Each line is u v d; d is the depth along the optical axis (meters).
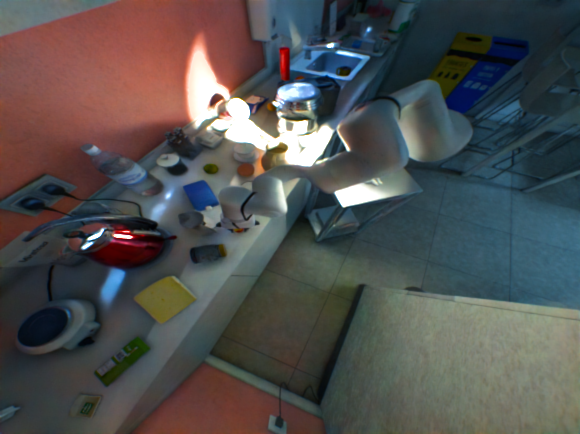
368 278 1.431
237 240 0.675
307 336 1.246
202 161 0.857
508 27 1.682
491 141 2.197
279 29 1.086
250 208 0.413
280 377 1.143
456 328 0.514
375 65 1.313
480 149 2.129
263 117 1.017
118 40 0.550
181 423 0.697
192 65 0.771
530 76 1.502
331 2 1.343
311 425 0.923
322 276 1.434
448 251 1.542
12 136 0.471
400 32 1.526
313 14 1.304
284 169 0.421
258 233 0.689
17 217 0.550
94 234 0.474
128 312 0.561
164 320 0.539
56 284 0.596
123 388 0.478
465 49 1.640
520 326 0.389
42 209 0.582
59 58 0.474
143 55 0.617
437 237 1.601
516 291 1.399
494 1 1.582
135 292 0.588
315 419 0.975
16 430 0.440
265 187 0.432
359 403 0.711
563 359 0.314
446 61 1.759
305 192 1.272
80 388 0.477
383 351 0.741
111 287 0.594
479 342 0.444
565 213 1.733
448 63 1.767
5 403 0.462
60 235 0.650
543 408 0.306
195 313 0.562
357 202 0.775
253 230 0.695
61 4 0.260
